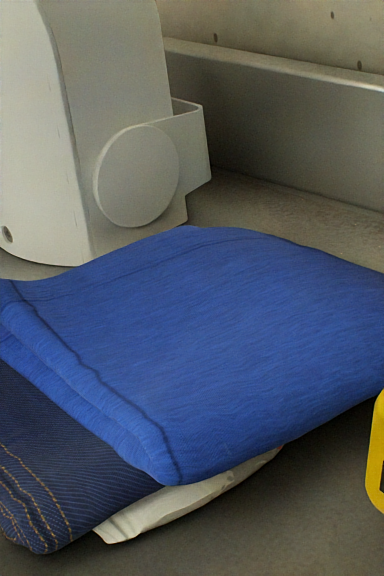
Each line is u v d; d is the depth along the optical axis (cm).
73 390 42.2
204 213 61.1
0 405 43.1
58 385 42.7
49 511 37.0
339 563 36.1
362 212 58.7
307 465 40.7
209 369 40.1
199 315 44.2
